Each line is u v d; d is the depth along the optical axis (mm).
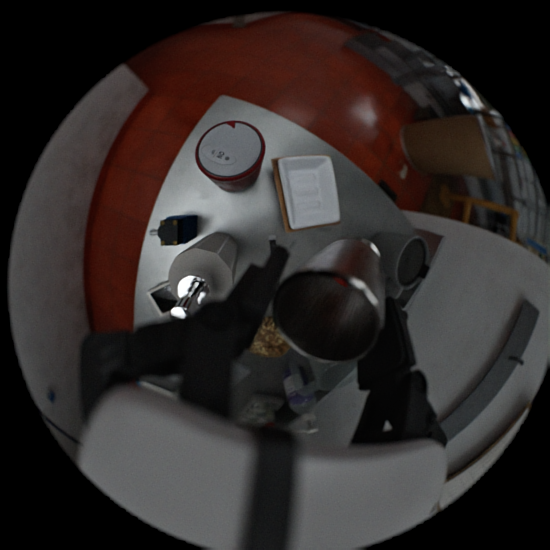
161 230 177
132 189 751
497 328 116
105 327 1100
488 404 67
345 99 721
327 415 380
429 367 223
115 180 661
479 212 1377
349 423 311
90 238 745
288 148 235
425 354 243
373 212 315
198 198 243
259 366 437
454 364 177
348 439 283
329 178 231
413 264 287
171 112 561
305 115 784
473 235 196
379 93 662
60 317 472
